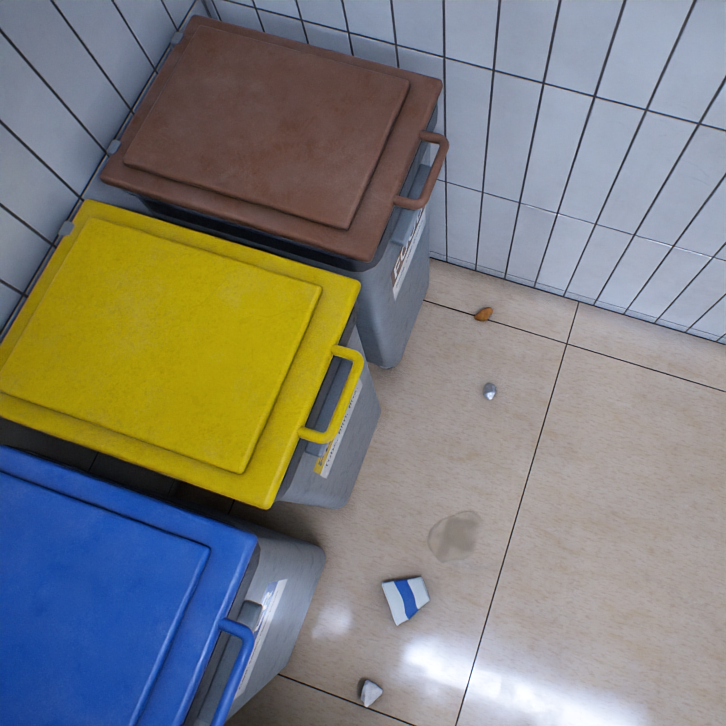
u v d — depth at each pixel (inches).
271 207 29.72
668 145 34.64
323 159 30.28
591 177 39.44
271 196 29.67
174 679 23.75
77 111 29.50
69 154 29.83
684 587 49.12
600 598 48.90
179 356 27.23
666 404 53.65
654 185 38.20
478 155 41.09
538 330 55.80
